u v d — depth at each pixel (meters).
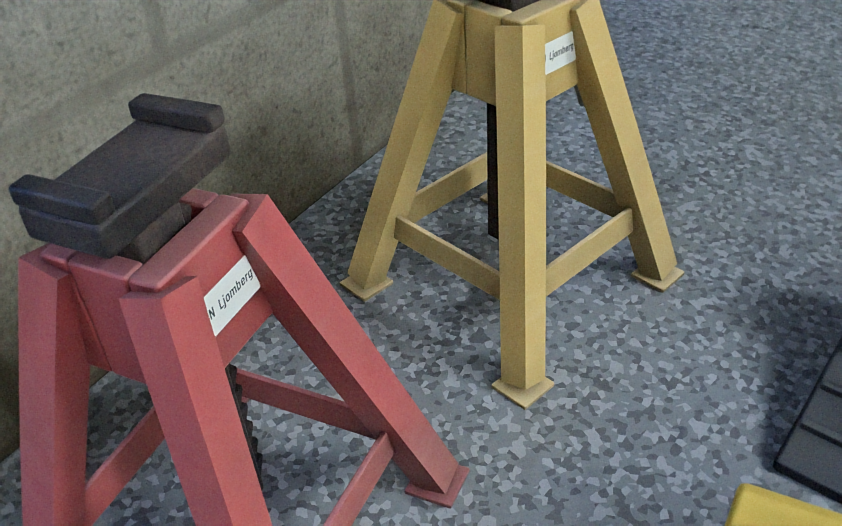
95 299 0.327
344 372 0.412
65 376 0.352
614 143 0.574
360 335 0.414
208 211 0.341
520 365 0.556
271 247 0.353
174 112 0.330
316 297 0.382
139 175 0.307
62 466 0.380
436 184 0.654
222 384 0.328
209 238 0.327
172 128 0.336
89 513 0.439
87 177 0.309
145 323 0.306
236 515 0.335
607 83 0.546
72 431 0.376
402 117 0.573
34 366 0.348
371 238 0.635
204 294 0.332
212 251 0.331
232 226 0.340
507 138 0.511
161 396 0.319
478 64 0.529
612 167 0.595
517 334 0.550
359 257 0.652
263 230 0.348
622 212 0.609
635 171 0.590
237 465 0.336
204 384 0.319
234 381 0.407
